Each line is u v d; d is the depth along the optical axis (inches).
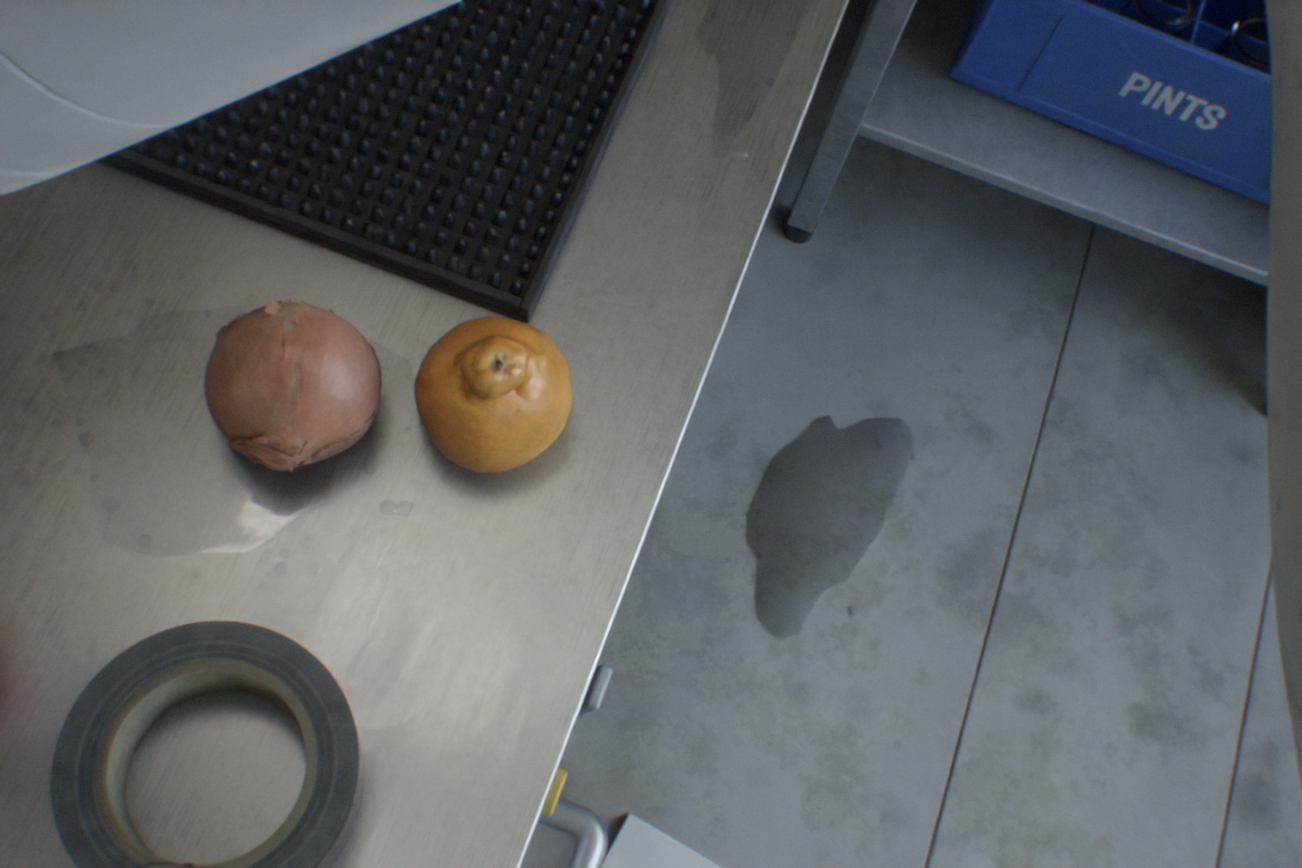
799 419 67.82
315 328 24.72
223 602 25.60
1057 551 66.84
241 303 27.86
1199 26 61.45
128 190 28.49
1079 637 65.35
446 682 25.54
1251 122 58.99
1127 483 68.65
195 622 23.91
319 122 29.00
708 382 67.98
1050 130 63.27
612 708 61.50
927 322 70.70
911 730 62.73
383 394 27.46
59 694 24.65
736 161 30.51
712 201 30.05
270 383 24.31
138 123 8.67
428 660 25.65
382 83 29.91
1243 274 62.21
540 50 30.72
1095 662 64.98
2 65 8.00
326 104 29.55
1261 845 62.68
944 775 62.15
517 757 25.19
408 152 29.35
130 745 24.04
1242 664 65.81
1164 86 59.08
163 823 24.06
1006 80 62.13
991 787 62.20
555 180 29.53
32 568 25.42
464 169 29.36
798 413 67.94
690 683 62.33
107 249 27.95
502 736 25.30
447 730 25.22
